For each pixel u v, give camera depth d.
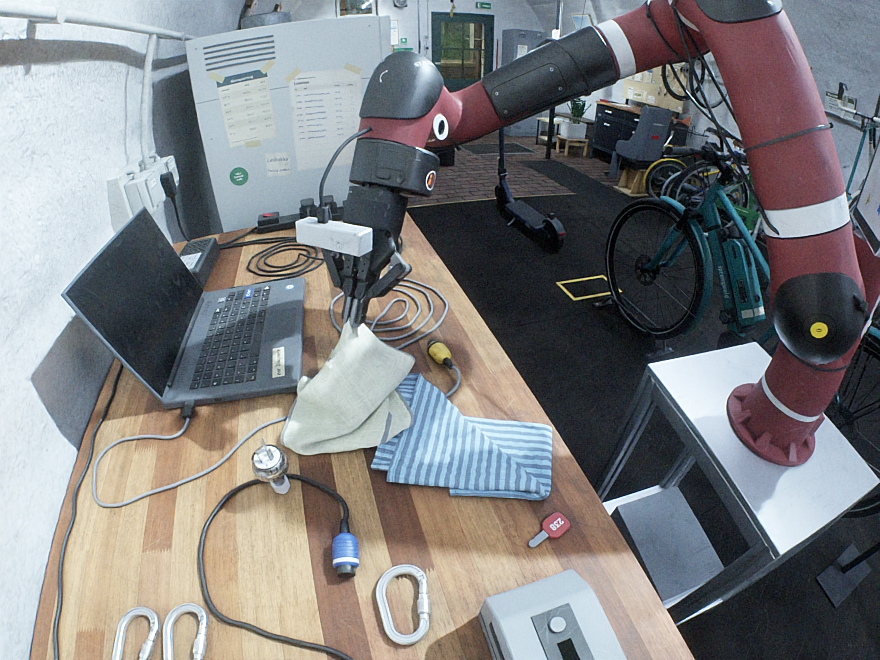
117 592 0.327
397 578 0.373
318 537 0.408
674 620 0.649
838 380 0.458
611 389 1.720
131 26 0.515
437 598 0.356
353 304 0.506
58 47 0.373
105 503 0.415
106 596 0.321
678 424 0.674
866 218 0.370
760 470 0.535
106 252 0.507
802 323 0.341
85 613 0.299
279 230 1.064
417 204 3.536
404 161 0.433
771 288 0.384
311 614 0.340
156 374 0.545
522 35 5.226
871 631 0.686
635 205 1.823
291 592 0.357
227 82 0.927
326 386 0.511
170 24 0.860
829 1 1.539
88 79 0.514
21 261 0.413
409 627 0.333
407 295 0.786
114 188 0.707
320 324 0.717
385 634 0.327
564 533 0.406
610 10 3.949
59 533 0.369
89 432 0.506
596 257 2.724
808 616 0.812
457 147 0.568
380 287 0.486
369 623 0.335
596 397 1.686
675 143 3.782
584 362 1.866
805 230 0.299
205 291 0.823
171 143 1.163
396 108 0.417
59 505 0.452
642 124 3.365
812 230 0.293
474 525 0.420
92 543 0.368
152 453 0.486
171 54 0.951
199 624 0.317
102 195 0.682
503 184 3.231
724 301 1.415
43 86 0.381
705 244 1.482
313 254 0.938
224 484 0.456
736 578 0.499
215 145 1.023
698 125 3.858
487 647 0.314
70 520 0.382
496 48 5.686
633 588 0.346
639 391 0.793
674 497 1.018
